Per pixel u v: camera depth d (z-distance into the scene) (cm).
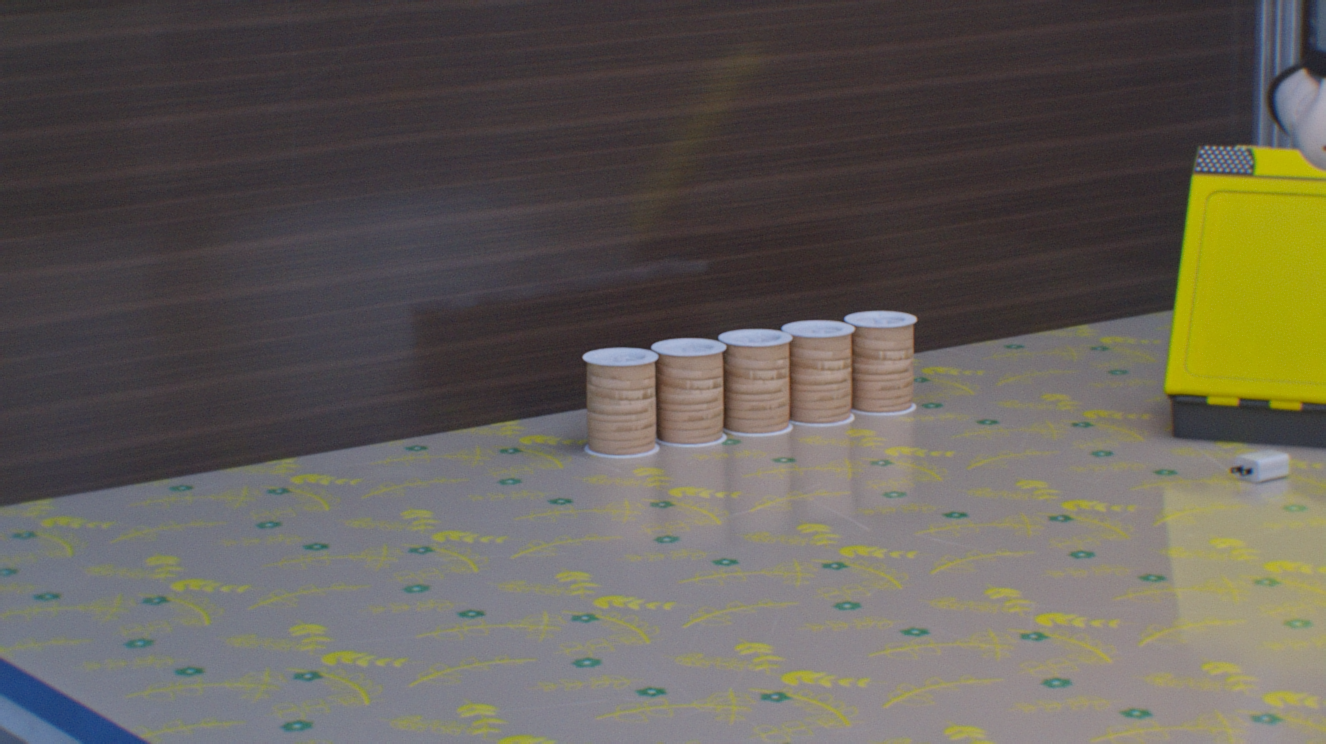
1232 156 352.8
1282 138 410.7
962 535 311.3
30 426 325.4
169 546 310.6
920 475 333.1
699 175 366.2
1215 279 347.6
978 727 257.6
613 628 283.9
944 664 273.1
